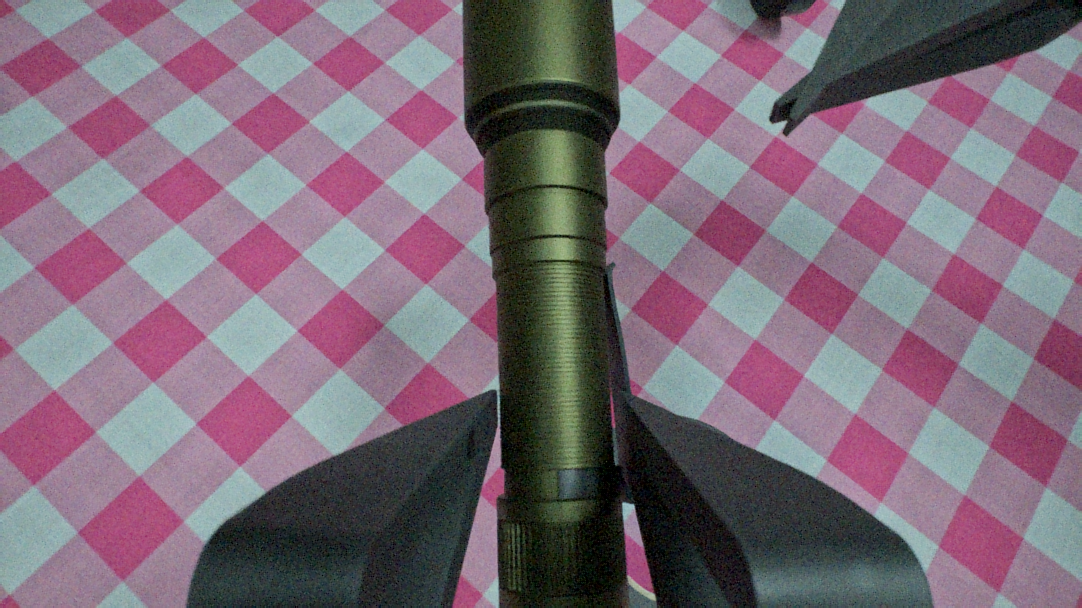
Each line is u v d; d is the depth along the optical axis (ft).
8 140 1.126
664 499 0.335
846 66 0.399
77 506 0.905
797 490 0.273
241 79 1.216
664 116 1.259
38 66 1.191
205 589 0.220
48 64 1.195
